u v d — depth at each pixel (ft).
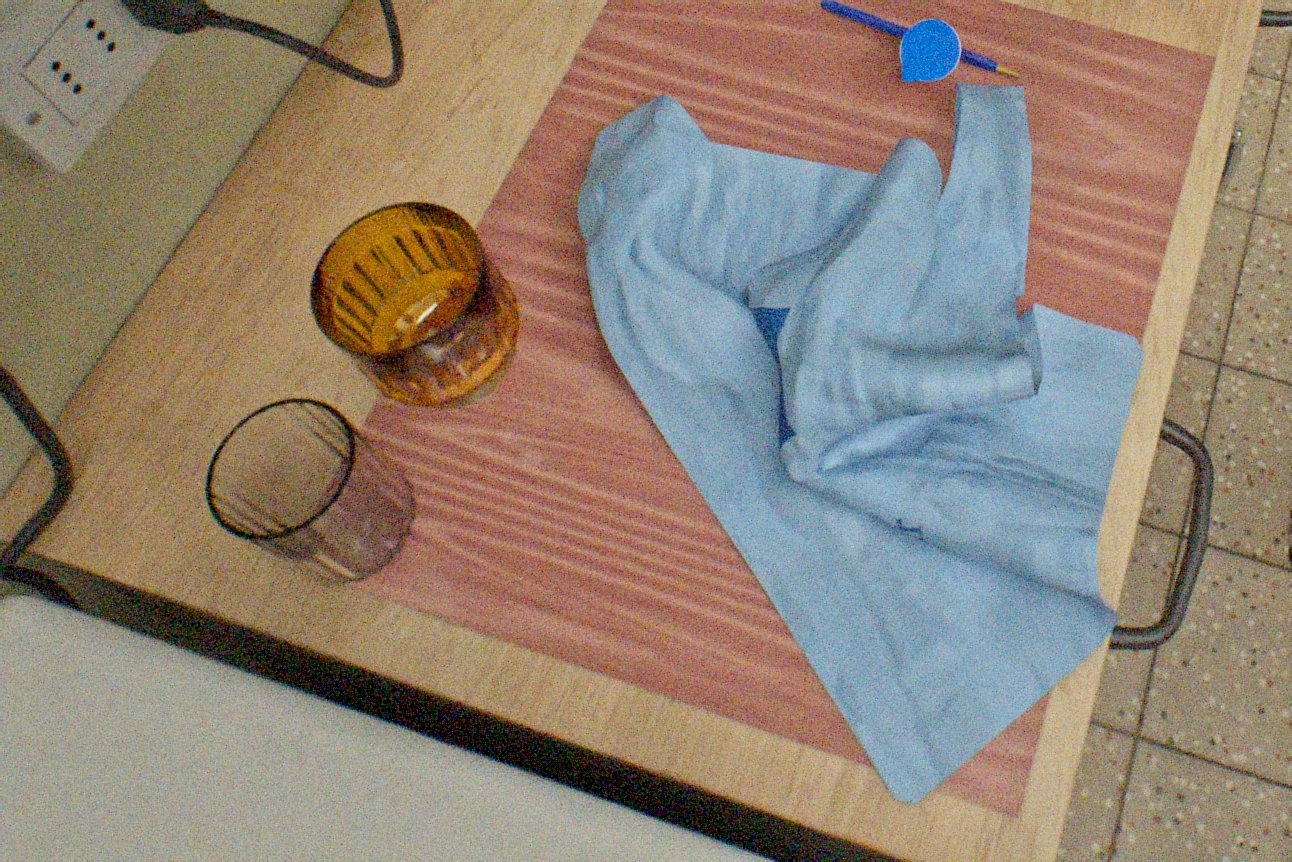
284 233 2.665
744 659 2.263
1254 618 4.709
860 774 2.179
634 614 2.296
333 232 2.669
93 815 1.858
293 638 2.263
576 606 2.300
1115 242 2.707
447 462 2.426
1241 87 2.927
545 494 2.401
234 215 2.683
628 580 2.326
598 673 2.248
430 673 2.240
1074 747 2.210
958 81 2.904
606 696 2.230
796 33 2.959
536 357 2.538
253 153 2.760
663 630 2.284
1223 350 5.249
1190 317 5.315
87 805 1.864
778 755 2.190
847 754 2.190
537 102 2.847
